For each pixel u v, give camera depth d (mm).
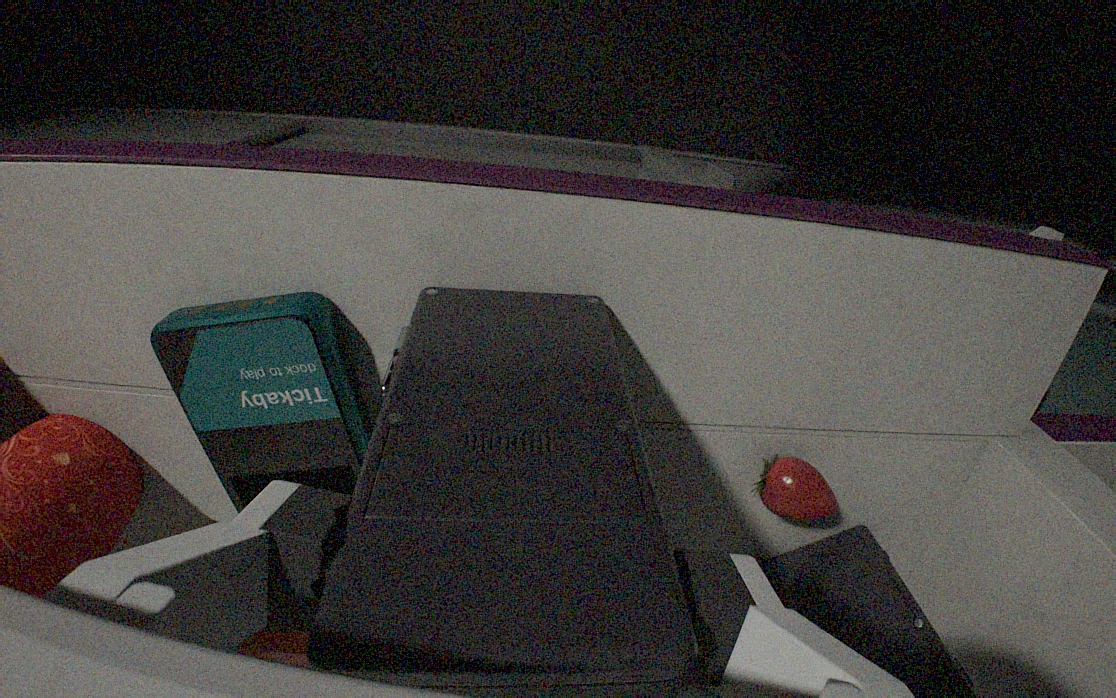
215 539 72
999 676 188
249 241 153
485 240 158
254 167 143
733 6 913
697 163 869
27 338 162
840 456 207
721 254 165
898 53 960
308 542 79
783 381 188
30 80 870
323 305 158
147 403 177
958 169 1074
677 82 971
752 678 82
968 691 157
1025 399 201
